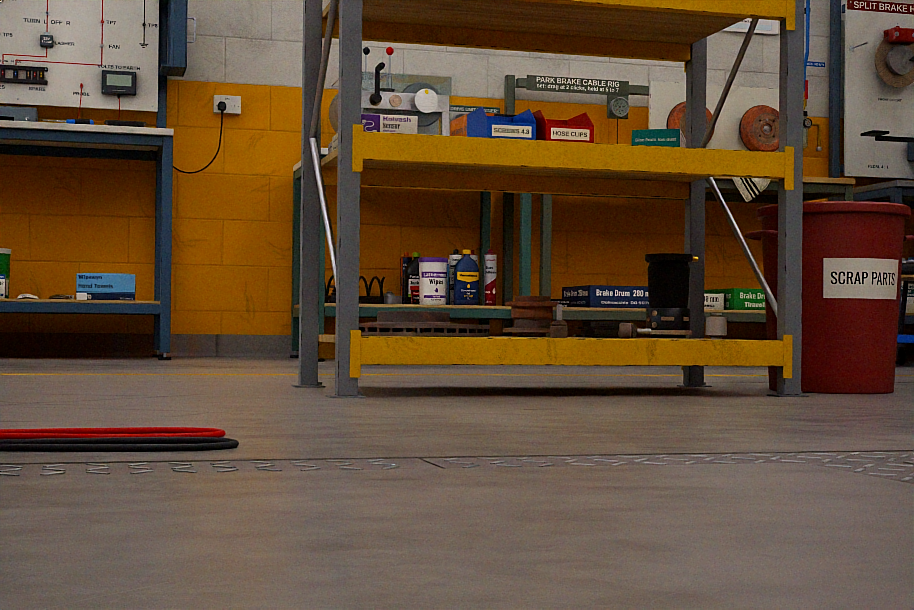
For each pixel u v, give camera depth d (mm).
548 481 1214
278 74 5934
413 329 6082
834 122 6562
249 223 5894
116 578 728
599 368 4792
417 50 6100
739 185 5820
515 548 841
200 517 962
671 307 3135
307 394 2722
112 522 934
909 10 6619
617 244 6345
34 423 1852
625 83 6232
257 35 5911
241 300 5881
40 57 5547
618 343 2748
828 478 1267
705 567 782
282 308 5928
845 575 762
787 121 2854
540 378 3752
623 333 2836
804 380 3046
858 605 679
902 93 6605
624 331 2836
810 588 722
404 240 6075
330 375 3800
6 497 1062
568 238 6281
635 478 1247
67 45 5575
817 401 2678
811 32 6624
